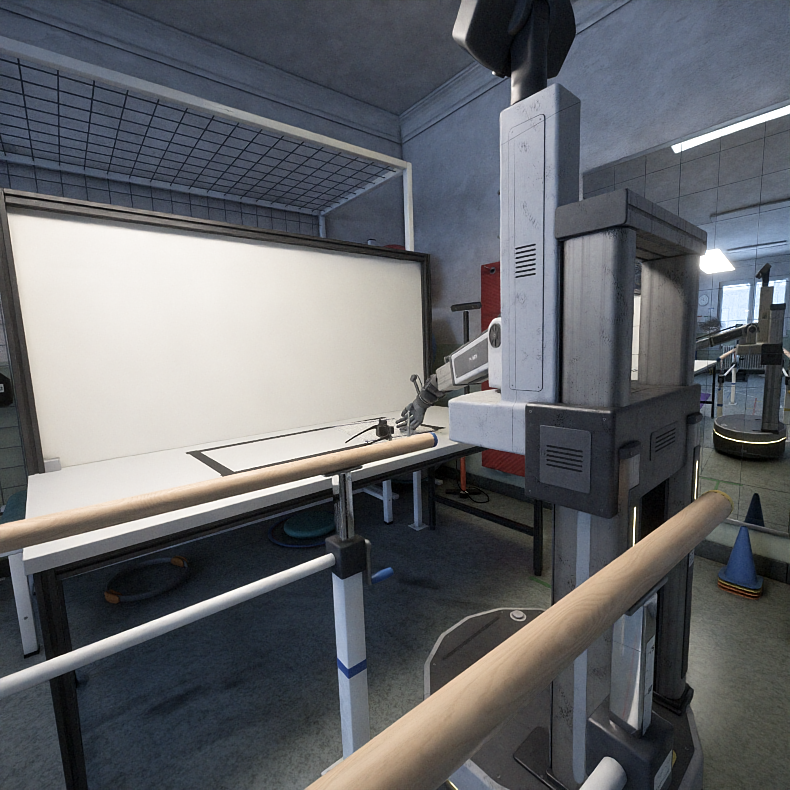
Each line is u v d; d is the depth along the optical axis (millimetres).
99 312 1387
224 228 1593
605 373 646
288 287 1811
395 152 3399
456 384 1266
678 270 853
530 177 695
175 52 2374
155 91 1515
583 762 739
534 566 1953
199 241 1569
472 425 836
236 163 2651
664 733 478
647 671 469
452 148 3021
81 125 2167
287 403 1849
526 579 1923
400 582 1937
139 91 1501
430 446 1124
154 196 2391
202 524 935
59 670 662
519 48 708
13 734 1228
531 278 714
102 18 2148
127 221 1408
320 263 1903
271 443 1588
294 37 2388
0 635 1670
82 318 1359
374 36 2404
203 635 1626
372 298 2106
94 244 1365
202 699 1326
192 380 1589
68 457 1363
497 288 2748
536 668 322
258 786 1056
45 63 1340
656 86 2004
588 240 643
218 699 1324
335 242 1900
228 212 2644
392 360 2221
